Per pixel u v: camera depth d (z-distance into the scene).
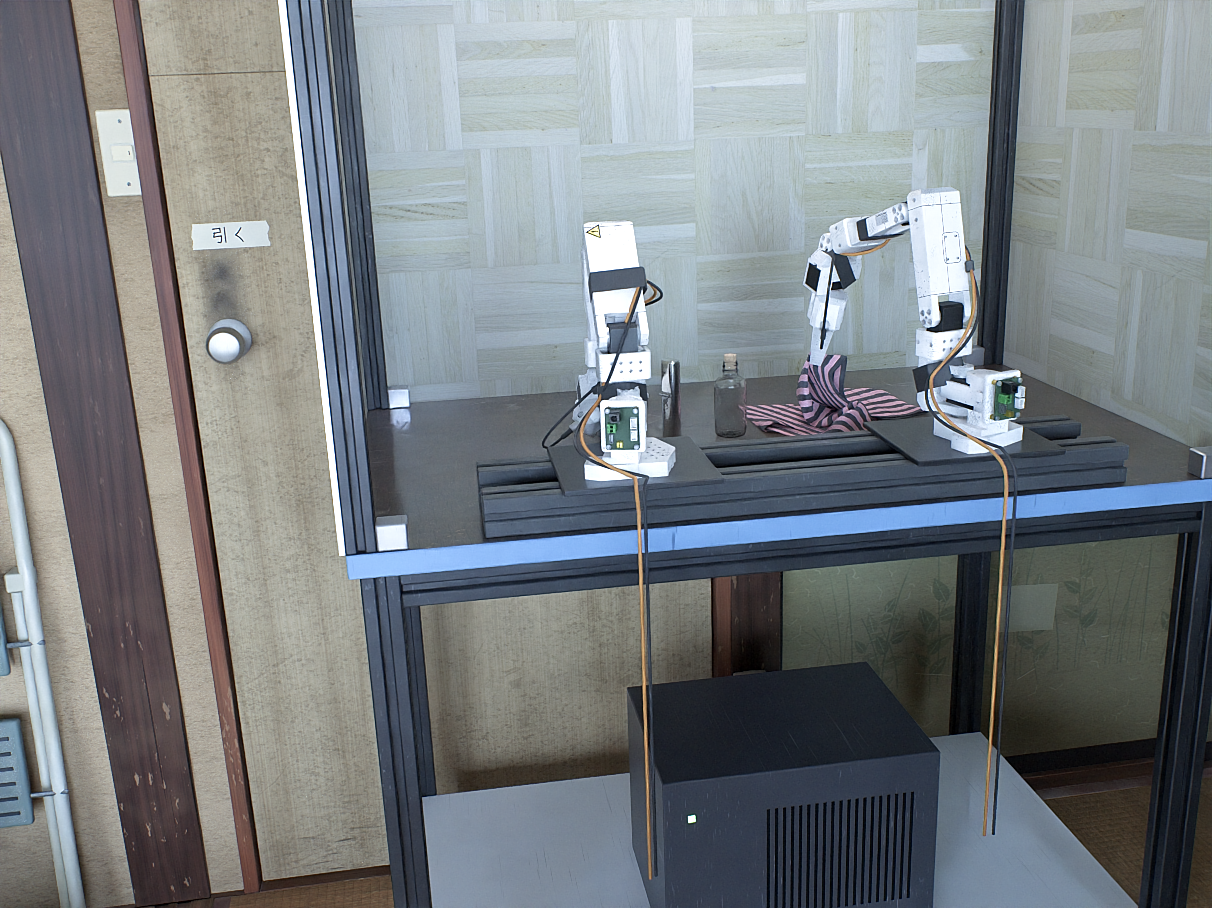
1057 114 1.596
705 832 1.418
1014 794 1.787
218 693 1.890
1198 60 1.302
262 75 1.661
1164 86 1.364
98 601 1.817
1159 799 1.410
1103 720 2.254
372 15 1.561
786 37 1.649
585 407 1.366
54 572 1.806
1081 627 2.187
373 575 1.147
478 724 1.998
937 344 1.260
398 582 1.164
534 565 1.180
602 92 1.632
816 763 1.422
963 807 1.760
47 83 1.606
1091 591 2.169
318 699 1.938
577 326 1.719
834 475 1.204
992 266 1.758
